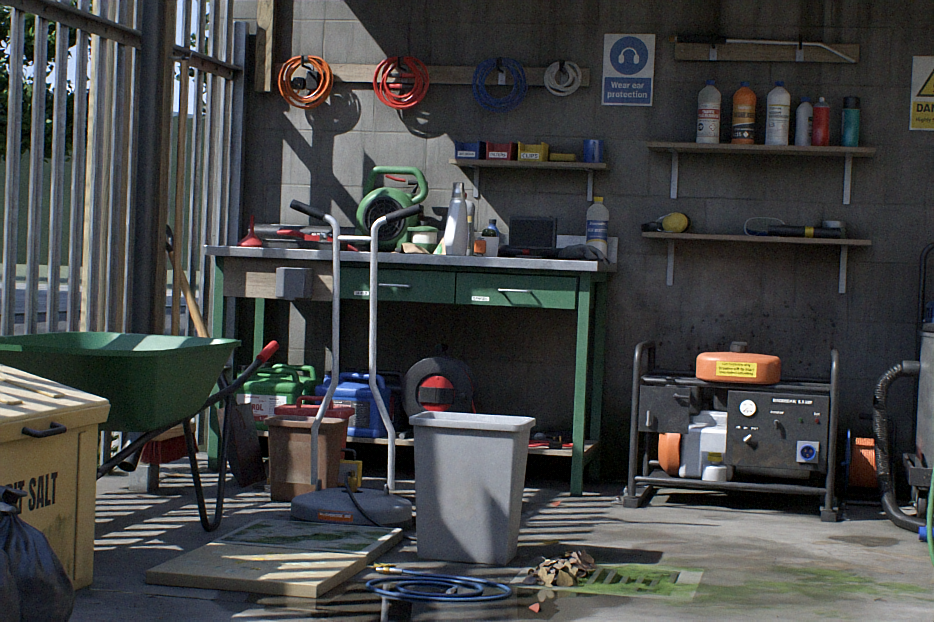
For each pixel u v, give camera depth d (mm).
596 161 6546
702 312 6575
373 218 6610
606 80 6631
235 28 6872
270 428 5696
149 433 4713
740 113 6390
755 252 6527
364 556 4538
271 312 6943
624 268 6635
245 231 6960
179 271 5802
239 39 6869
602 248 6500
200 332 6146
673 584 4497
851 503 6208
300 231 6700
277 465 5702
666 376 6251
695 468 6025
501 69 6698
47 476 3900
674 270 6594
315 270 6311
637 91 6606
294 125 6906
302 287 6205
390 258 6210
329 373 6435
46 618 3437
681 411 5878
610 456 6662
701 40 6478
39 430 3809
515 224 6216
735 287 6546
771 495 6395
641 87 6603
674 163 6579
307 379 6670
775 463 5813
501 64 6642
